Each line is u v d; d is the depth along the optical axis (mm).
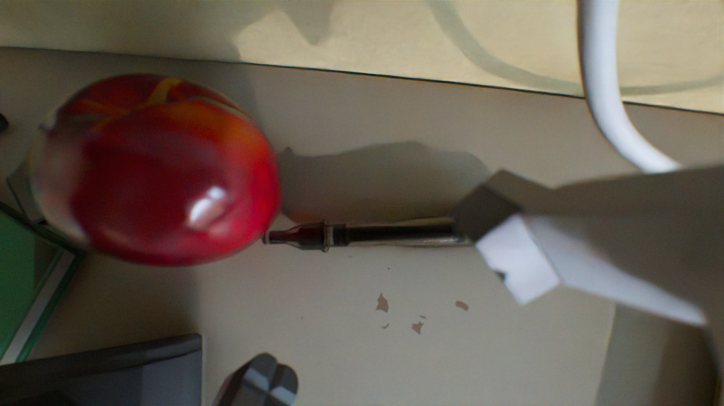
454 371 90
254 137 83
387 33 111
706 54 85
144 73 77
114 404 77
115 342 111
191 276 115
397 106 127
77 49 185
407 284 101
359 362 95
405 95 128
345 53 128
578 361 86
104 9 138
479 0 89
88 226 57
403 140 120
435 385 90
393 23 106
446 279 100
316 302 104
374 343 96
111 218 58
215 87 149
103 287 120
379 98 130
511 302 94
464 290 98
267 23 122
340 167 121
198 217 68
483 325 93
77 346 113
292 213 117
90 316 117
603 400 81
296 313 104
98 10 140
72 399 76
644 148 68
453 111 121
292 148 128
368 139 123
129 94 72
